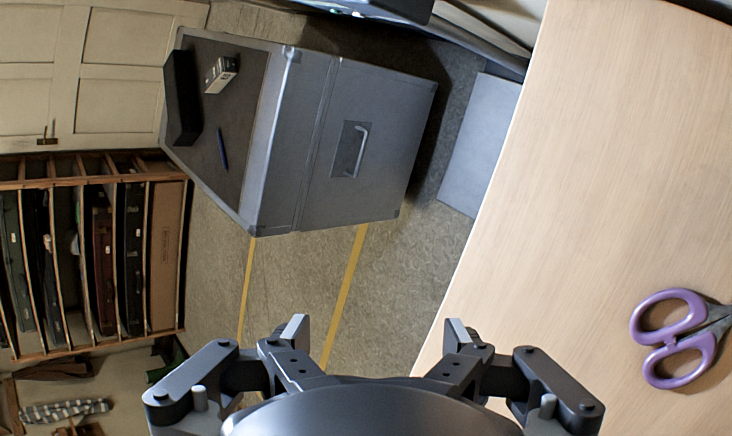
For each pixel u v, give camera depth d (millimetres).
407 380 130
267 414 70
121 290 2615
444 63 1275
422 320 1414
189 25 2356
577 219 239
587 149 231
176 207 2563
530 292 264
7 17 1465
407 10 437
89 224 2287
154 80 2366
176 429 99
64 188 2332
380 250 1524
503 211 275
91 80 2061
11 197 1707
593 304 233
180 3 2235
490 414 105
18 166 2008
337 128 995
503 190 274
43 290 2074
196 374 122
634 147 210
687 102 183
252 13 2033
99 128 2237
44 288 2074
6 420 1926
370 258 1561
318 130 956
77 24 1819
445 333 194
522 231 266
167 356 3369
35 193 1981
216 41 1049
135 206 2331
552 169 248
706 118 175
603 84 218
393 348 1515
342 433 57
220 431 97
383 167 1177
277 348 151
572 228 242
